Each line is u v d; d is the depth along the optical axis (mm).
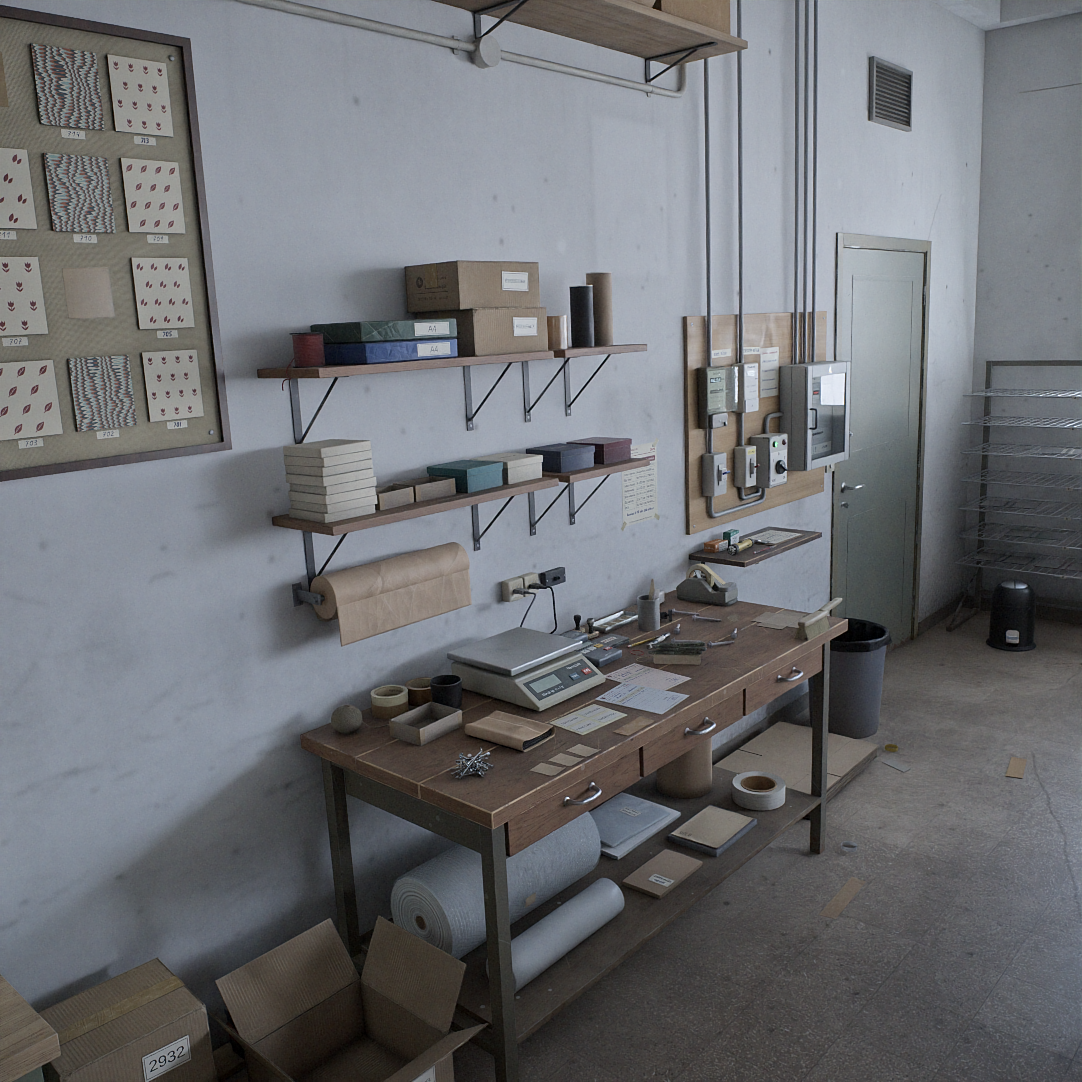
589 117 3173
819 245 4392
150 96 2104
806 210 4200
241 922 2534
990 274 5812
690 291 3695
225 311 2313
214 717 2411
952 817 3706
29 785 2096
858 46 4466
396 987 2388
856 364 4801
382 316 2653
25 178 1939
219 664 2406
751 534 4180
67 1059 1937
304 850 2658
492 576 3080
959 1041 2560
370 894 2851
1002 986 2761
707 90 3572
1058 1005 2671
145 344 2167
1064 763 4093
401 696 2659
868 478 5047
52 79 1954
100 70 2026
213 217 2263
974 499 6124
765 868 3427
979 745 4304
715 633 3252
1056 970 2815
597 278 3072
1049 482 5432
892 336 5076
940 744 4334
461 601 2796
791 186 4157
